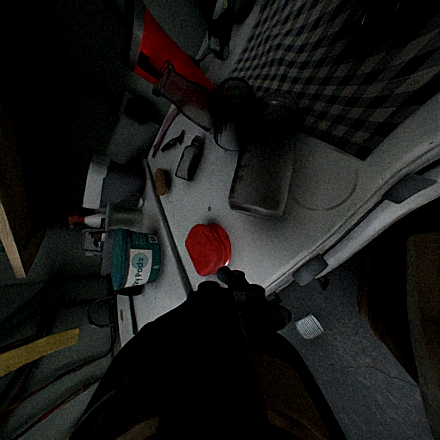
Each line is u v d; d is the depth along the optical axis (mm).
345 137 124
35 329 835
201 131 332
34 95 413
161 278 369
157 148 540
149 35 189
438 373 165
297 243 153
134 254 318
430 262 157
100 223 669
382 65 110
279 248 168
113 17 414
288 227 163
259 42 221
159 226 418
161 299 357
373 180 107
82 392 745
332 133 133
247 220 207
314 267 180
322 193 140
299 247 151
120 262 305
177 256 349
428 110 92
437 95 91
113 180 505
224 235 230
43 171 557
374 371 617
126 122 635
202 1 422
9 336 781
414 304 182
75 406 735
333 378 711
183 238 323
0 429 655
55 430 686
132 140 706
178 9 451
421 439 558
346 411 669
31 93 402
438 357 160
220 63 319
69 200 742
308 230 147
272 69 195
